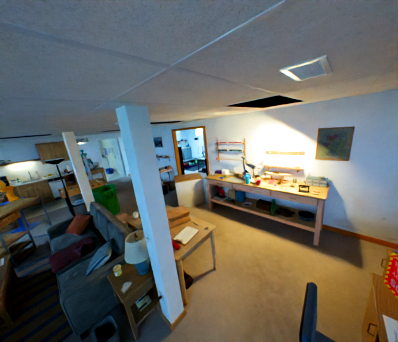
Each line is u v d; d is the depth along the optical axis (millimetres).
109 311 1943
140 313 1726
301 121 2760
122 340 1654
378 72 947
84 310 1653
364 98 2197
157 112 1704
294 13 328
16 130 1967
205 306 1884
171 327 1667
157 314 1856
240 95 1222
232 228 3244
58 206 5342
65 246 2594
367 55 630
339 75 916
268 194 2896
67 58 408
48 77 511
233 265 2391
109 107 1130
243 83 860
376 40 501
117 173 9226
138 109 1172
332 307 1741
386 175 2247
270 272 2218
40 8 250
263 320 1693
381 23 403
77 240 2697
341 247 2503
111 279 1701
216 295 1994
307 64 639
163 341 1611
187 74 626
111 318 1655
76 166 3444
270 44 451
